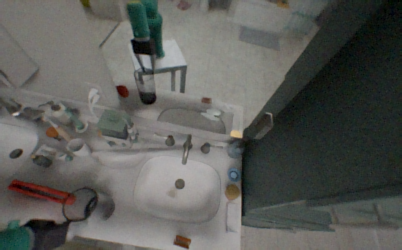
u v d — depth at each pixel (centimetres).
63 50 61.1
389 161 27.2
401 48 28.8
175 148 92.4
